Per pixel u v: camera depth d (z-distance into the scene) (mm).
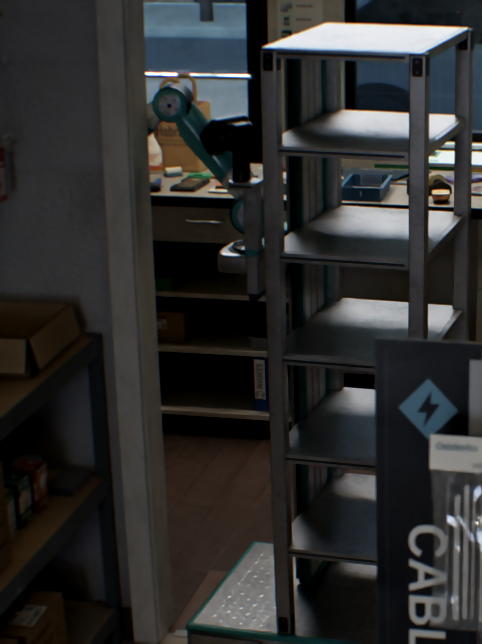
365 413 4267
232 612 4273
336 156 3698
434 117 4101
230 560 4900
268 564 4556
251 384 6138
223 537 5058
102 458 4169
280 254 3809
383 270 6081
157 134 5883
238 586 4420
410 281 3763
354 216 4164
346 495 4400
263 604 4321
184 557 4913
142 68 3944
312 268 4169
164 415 5917
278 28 7330
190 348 5778
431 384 1514
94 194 3973
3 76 3898
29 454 4147
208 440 5849
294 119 3951
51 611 3966
